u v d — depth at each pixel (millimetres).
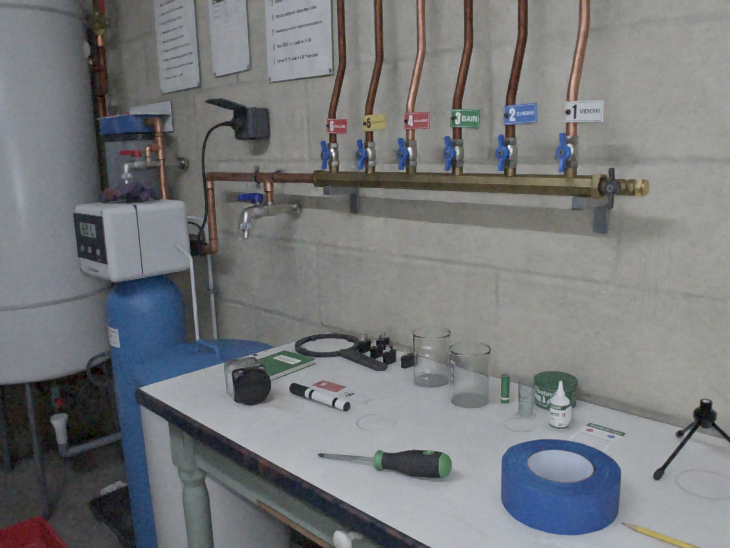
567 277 1068
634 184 873
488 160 1141
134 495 1746
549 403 1029
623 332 1011
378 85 1296
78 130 2062
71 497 2276
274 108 1546
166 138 1952
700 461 848
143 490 1723
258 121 1539
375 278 1393
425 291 1295
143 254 1585
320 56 1395
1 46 1838
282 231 1604
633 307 993
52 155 1978
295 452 918
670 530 699
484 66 1111
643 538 688
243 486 1071
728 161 861
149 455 1454
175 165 1862
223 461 1107
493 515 745
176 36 1806
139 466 1710
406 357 1248
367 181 1232
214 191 1798
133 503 1758
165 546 1480
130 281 1652
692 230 911
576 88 917
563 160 923
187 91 1823
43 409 2604
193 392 1156
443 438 949
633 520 722
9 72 1860
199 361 1476
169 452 1397
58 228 2019
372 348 1310
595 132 990
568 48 997
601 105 885
